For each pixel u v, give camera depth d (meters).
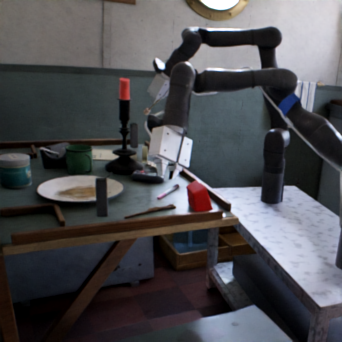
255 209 1.839
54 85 1.894
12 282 1.741
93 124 2.072
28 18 1.723
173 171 1.204
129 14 1.979
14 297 1.767
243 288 1.955
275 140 1.820
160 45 2.128
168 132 1.169
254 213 1.794
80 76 1.951
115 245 1.268
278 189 1.918
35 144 1.552
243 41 1.659
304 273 1.374
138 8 1.993
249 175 2.769
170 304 2.018
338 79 2.912
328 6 2.647
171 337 1.093
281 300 1.744
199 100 2.374
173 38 2.155
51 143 1.588
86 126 2.054
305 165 3.024
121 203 1.176
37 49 1.792
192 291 2.154
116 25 1.963
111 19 1.938
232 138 2.593
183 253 2.303
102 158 1.533
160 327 1.845
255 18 2.387
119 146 1.737
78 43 1.890
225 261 2.486
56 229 0.917
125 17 1.973
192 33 1.565
